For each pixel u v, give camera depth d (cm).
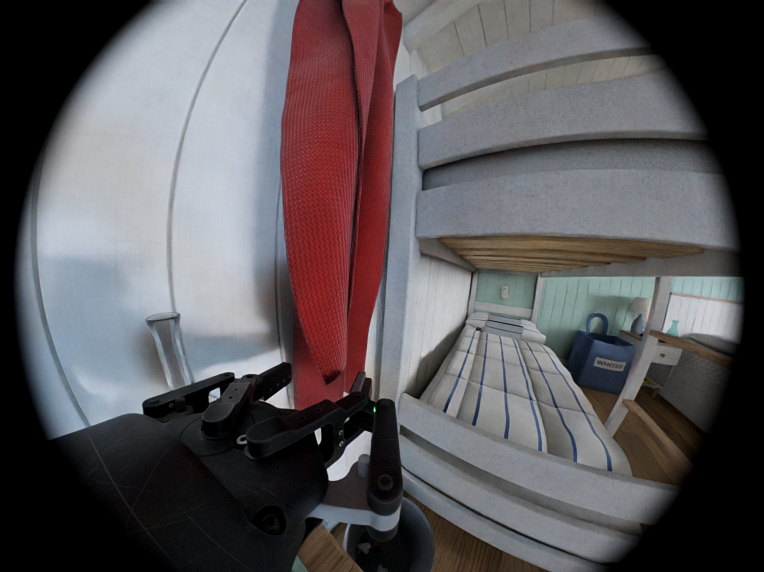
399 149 29.8
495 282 172.1
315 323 10.7
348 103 10.1
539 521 13.4
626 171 9.0
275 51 10.9
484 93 46.7
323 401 7.4
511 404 39.1
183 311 11.2
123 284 7.0
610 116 8.3
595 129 10.1
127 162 5.5
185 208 10.2
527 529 14.2
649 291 68.8
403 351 33.6
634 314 78.8
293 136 9.6
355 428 8.2
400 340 33.4
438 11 20.4
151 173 7.2
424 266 57.1
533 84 42.6
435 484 29.6
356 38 8.6
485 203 22.1
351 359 24.4
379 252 22.2
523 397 40.9
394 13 12.8
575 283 117.5
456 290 114.1
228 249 14.1
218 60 7.4
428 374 83.9
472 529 21.9
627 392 24.3
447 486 27.5
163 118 6.4
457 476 26.1
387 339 35.7
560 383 43.2
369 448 43.3
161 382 9.2
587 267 57.8
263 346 18.2
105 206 5.0
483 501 21.5
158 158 7.3
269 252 17.7
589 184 12.5
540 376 50.5
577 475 11.9
